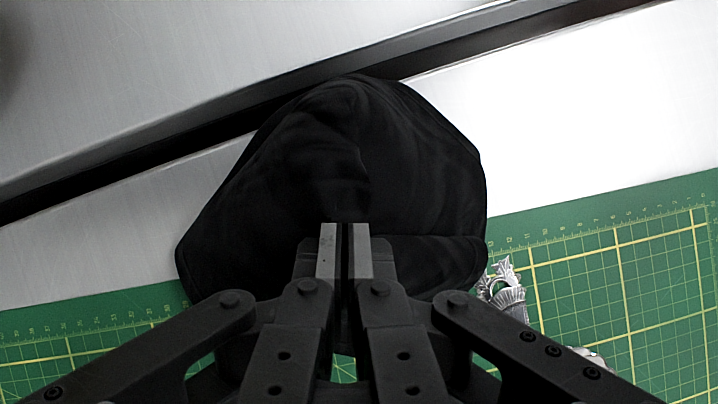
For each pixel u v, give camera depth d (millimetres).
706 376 249
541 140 247
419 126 221
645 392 84
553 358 94
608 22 248
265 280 178
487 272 244
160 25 240
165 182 240
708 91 250
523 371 93
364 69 285
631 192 246
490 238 244
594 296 246
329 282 125
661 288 247
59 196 323
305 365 86
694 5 249
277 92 267
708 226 248
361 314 109
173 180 241
